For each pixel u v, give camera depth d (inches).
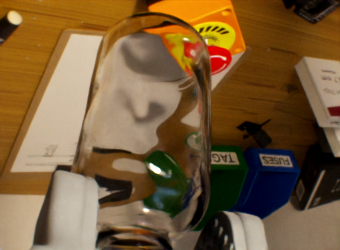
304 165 40.48
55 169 31.74
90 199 5.25
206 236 6.17
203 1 19.64
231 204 35.74
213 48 19.69
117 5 21.63
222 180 36.66
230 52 21.71
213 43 20.12
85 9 21.37
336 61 29.18
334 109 26.88
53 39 22.42
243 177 34.92
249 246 5.53
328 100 27.04
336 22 26.12
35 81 24.54
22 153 29.43
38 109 26.25
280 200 38.53
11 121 26.80
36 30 21.69
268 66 28.14
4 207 33.15
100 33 22.66
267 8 24.01
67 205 5.07
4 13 20.39
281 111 32.78
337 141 30.85
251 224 5.77
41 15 21.03
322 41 27.29
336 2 23.76
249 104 31.10
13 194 33.76
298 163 40.63
